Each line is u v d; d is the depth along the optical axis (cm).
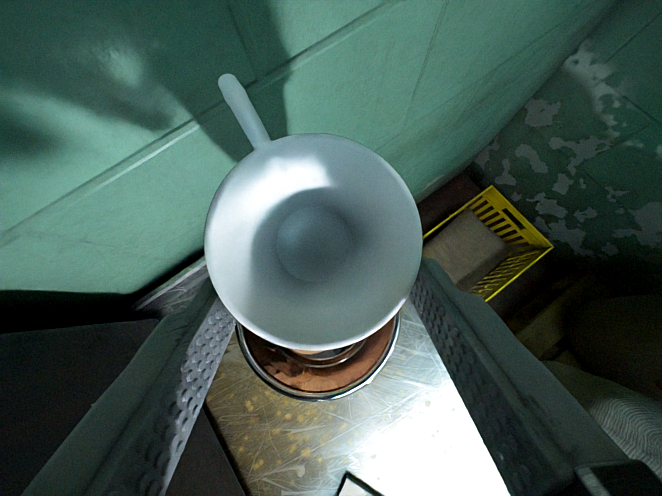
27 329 23.1
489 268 99.5
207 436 25.0
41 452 14.2
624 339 66.8
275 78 17.5
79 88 11.7
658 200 66.7
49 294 21.2
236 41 14.1
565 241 98.0
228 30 13.4
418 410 27.4
